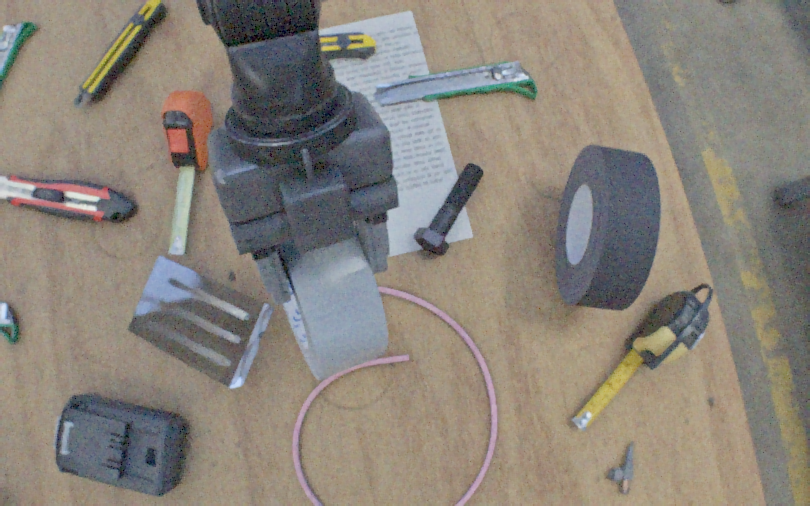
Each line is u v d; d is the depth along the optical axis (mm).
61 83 581
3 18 599
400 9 587
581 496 504
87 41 589
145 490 478
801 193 1266
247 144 270
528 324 531
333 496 508
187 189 547
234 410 522
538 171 556
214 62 581
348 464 513
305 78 255
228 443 517
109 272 545
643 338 489
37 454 516
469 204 551
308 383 526
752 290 1325
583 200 499
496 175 555
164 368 529
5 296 543
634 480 505
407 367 527
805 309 1314
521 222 547
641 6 1459
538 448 512
